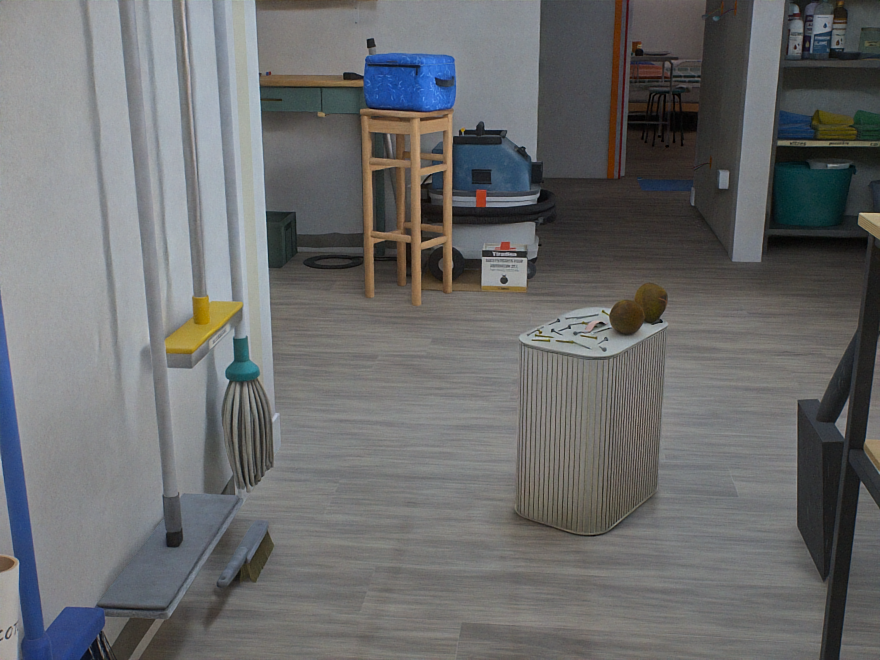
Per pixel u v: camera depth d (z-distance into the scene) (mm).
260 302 2530
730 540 2245
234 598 2023
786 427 2854
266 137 4809
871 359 1613
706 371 3296
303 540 2244
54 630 1393
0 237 1334
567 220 5675
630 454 2307
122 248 1710
